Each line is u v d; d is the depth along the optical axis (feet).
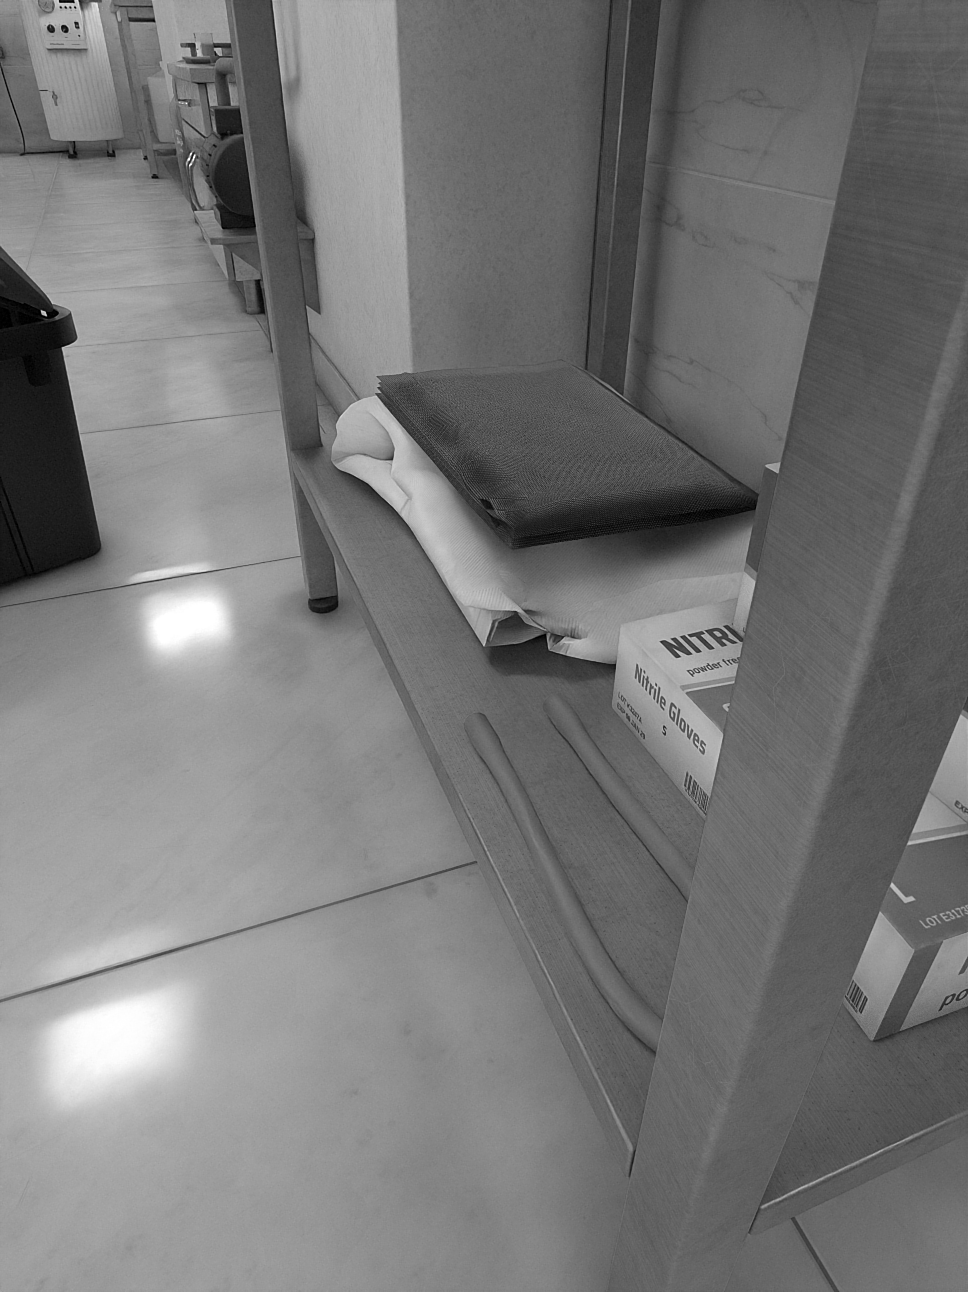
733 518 2.421
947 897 1.208
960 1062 1.240
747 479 3.036
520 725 1.853
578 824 1.617
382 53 3.225
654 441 2.523
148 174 15.651
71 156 17.800
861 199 0.469
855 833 0.654
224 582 3.742
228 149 4.775
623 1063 1.237
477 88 3.231
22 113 18.430
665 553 2.379
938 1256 1.662
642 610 2.163
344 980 2.148
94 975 2.157
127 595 3.650
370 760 2.811
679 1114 0.958
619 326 3.321
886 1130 1.161
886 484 0.493
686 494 2.276
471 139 3.318
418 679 1.987
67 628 3.441
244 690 3.114
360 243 4.116
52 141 18.867
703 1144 0.913
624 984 1.297
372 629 2.221
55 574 3.792
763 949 0.721
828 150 2.395
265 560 3.904
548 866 1.483
